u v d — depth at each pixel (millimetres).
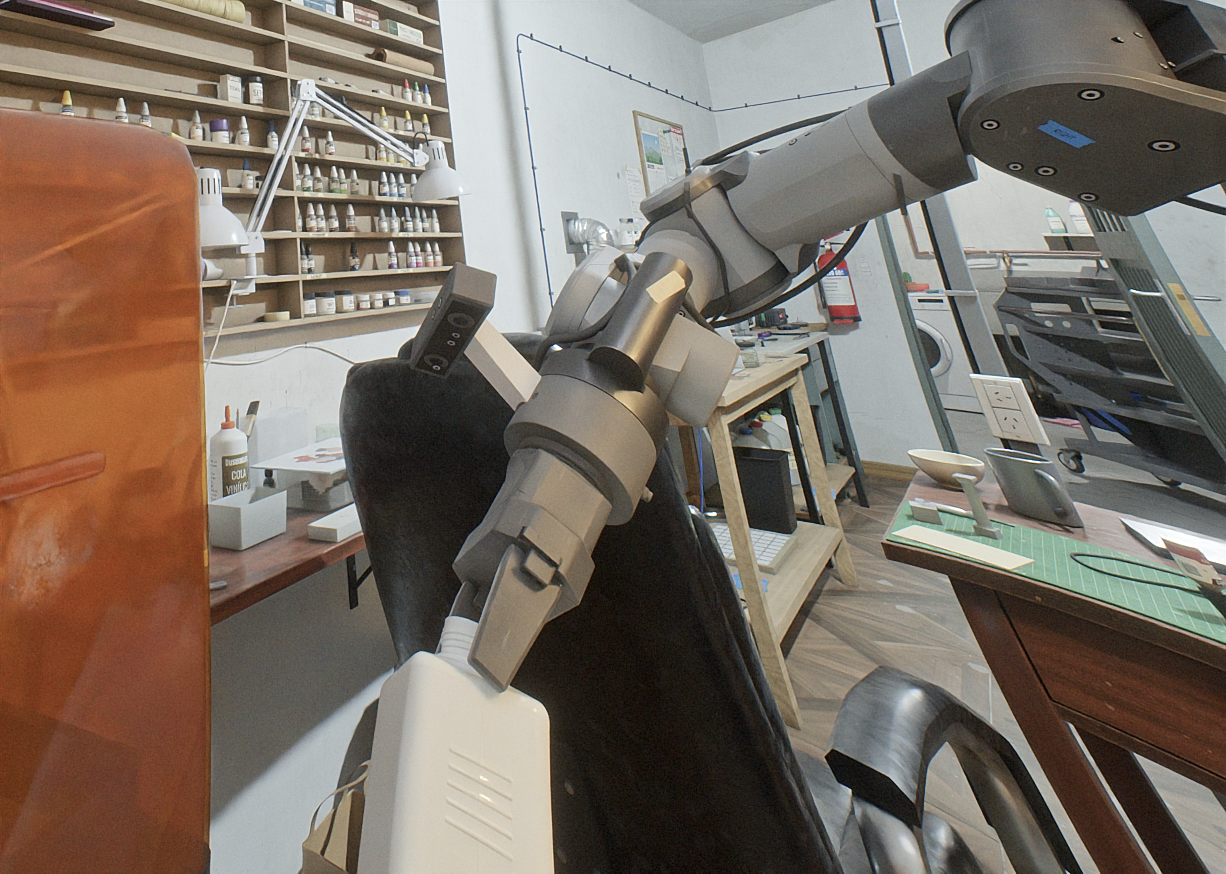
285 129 1992
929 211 2252
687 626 1047
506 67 3354
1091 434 5478
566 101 3775
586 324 612
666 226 827
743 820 1059
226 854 1684
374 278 2376
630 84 4519
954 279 2209
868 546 3909
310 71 2330
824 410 5163
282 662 1856
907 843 1097
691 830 1093
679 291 595
